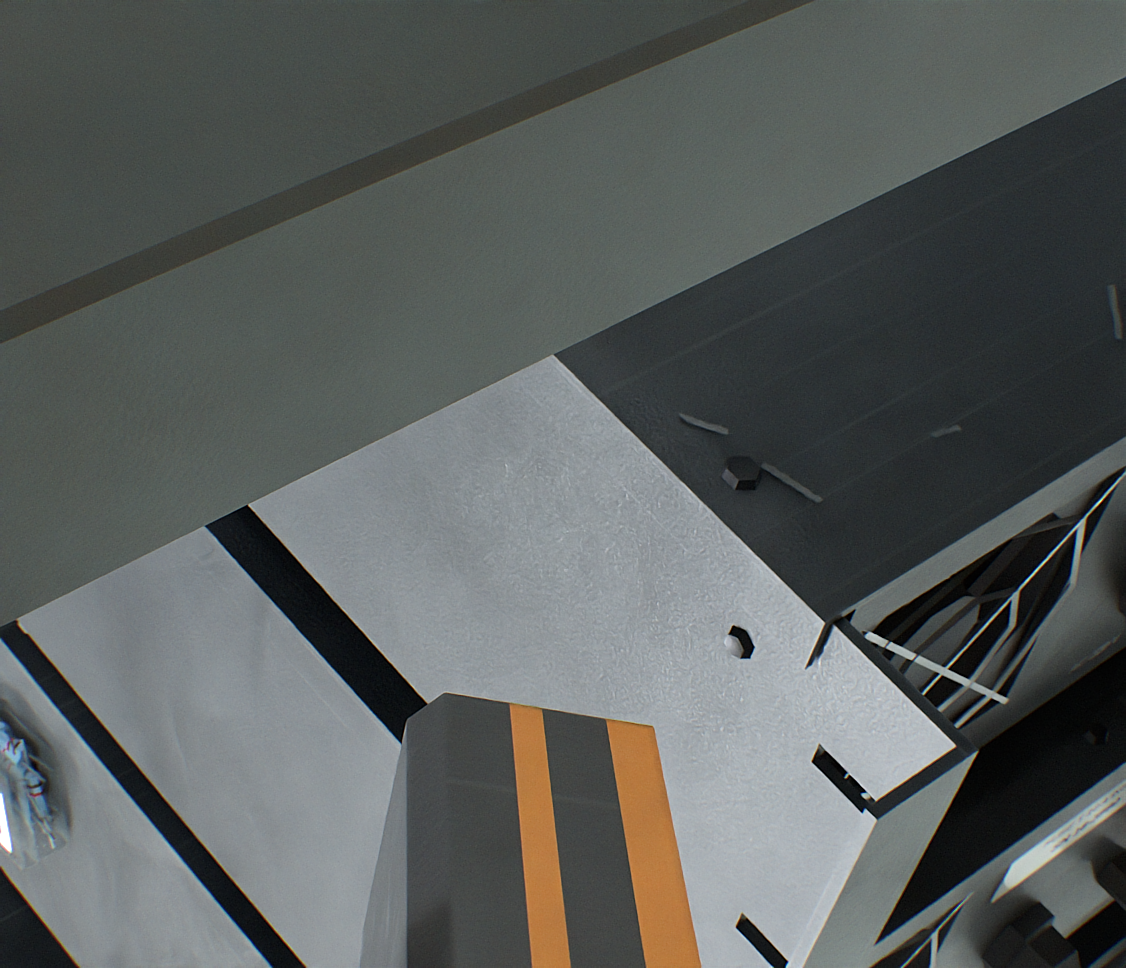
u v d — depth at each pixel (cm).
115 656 77.0
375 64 21.5
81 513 21.0
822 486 52.2
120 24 21.2
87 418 20.2
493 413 56.3
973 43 26.2
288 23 21.6
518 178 22.1
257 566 67.7
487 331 23.5
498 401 55.9
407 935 13.5
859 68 24.9
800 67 24.1
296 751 70.2
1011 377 55.4
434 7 22.1
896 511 52.1
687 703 55.1
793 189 25.7
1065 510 58.5
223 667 71.6
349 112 21.0
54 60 20.8
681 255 25.1
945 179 59.3
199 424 21.3
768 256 56.4
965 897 66.6
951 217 58.5
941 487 52.8
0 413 19.4
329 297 21.4
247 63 21.2
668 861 14.4
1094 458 54.4
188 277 19.9
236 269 20.2
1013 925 74.8
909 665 56.4
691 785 56.2
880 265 56.9
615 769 15.4
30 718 84.3
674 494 51.9
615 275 24.4
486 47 21.9
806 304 55.6
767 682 52.6
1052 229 58.9
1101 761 68.6
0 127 20.1
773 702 52.7
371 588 63.4
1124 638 68.7
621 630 55.9
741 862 55.9
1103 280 58.1
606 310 24.8
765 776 54.0
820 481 52.3
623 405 52.6
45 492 20.5
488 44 21.9
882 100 25.7
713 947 58.2
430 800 14.7
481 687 61.3
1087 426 54.9
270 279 20.6
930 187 59.0
